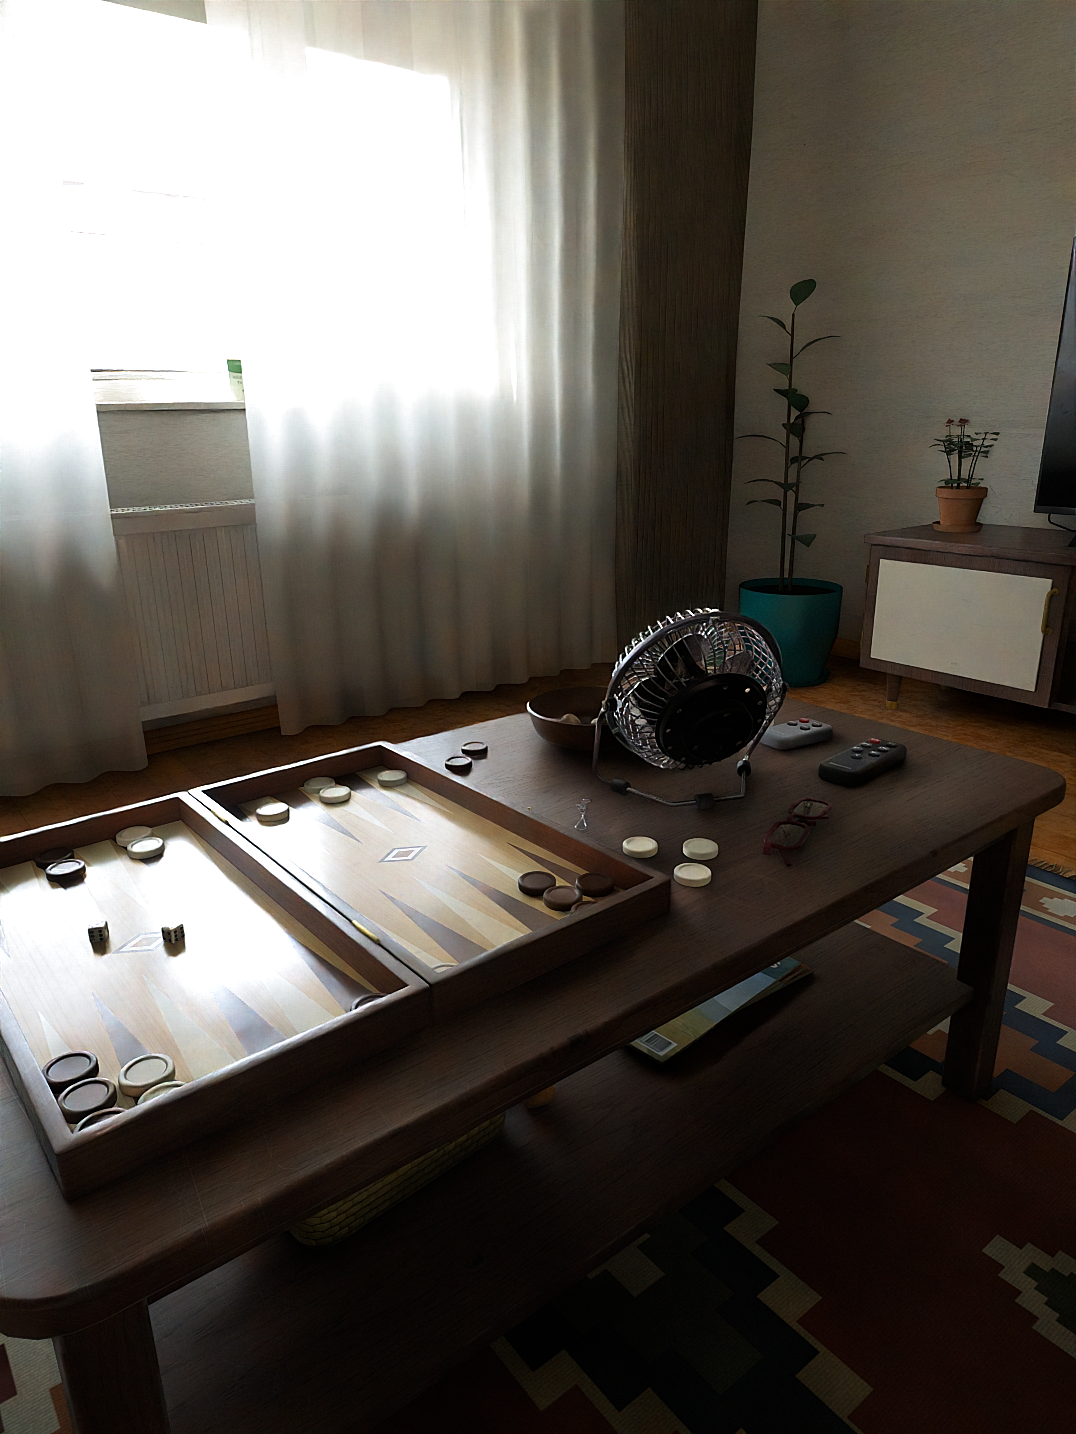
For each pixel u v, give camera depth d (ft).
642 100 8.426
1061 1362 2.816
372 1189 2.651
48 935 2.477
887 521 10.077
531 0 8.020
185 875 2.789
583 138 8.565
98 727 7.309
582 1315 2.989
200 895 2.670
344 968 2.306
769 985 3.715
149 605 7.378
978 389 9.046
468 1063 1.999
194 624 7.628
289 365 7.519
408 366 8.168
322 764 3.474
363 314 7.834
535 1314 2.995
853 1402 2.713
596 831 3.089
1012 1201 3.387
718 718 3.046
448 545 8.722
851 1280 3.092
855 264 9.772
